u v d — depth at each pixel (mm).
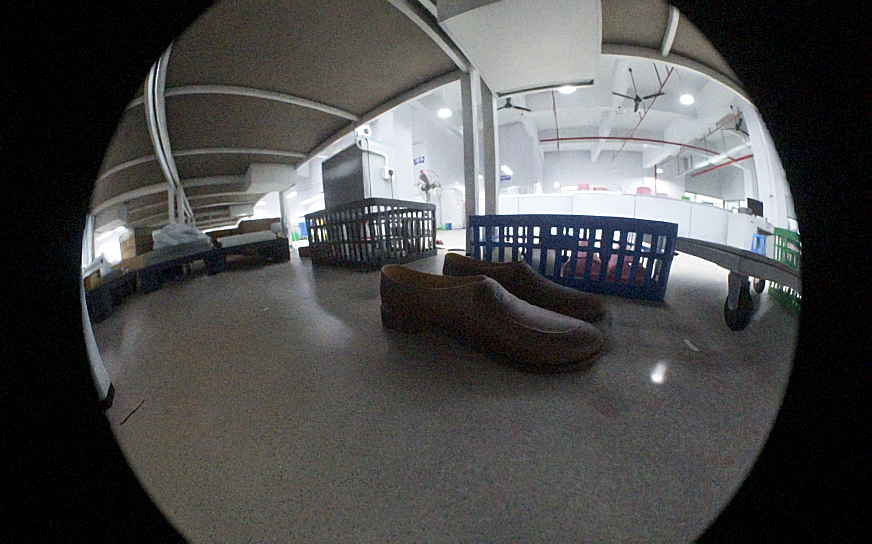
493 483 89
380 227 634
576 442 104
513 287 303
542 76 491
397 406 148
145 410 62
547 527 59
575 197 3740
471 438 119
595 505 62
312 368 189
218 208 2443
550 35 300
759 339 97
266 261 1174
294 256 1314
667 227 261
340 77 649
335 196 1478
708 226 2257
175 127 402
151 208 1064
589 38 265
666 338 191
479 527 65
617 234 3464
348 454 106
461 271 351
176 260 640
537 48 363
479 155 8779
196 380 136
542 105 5202
